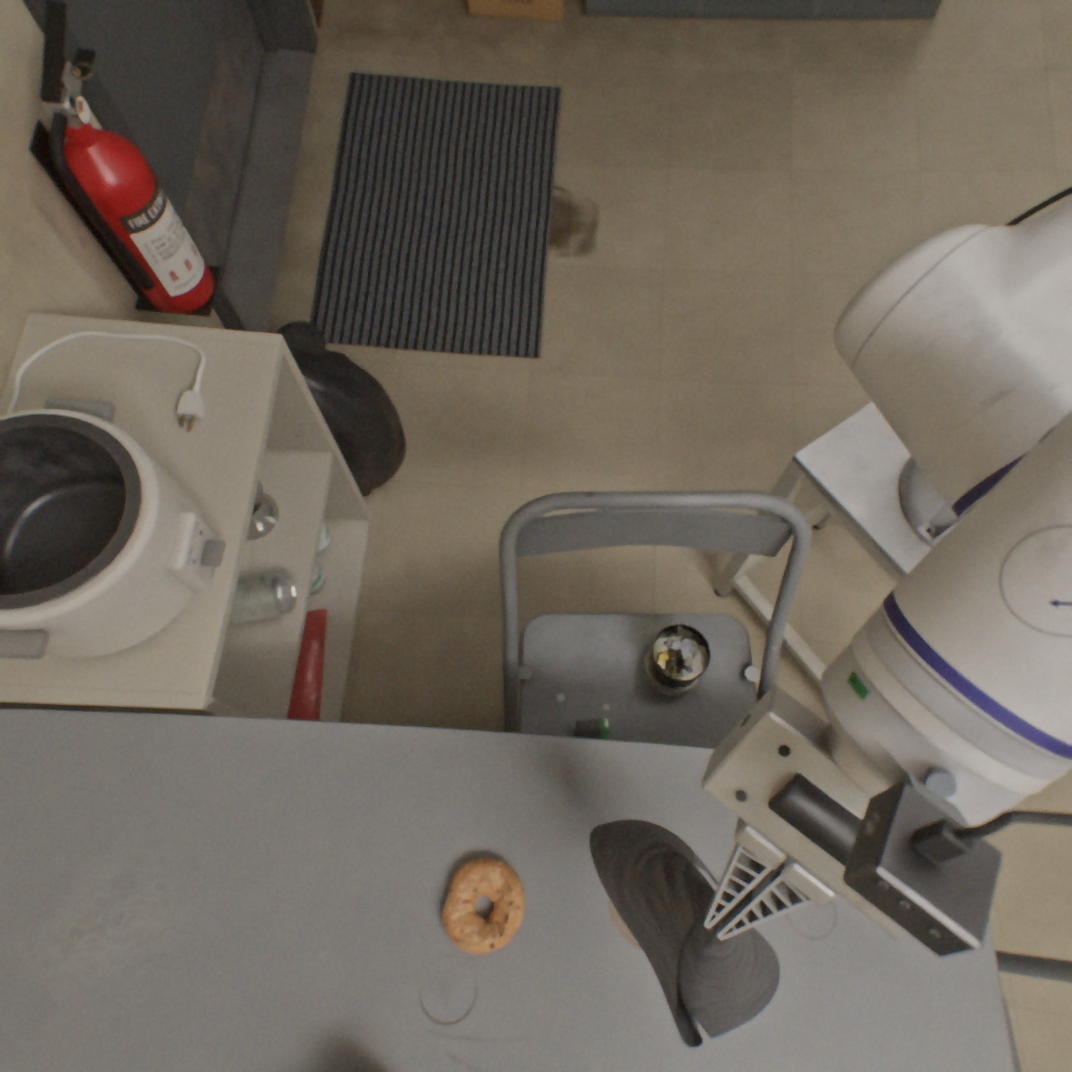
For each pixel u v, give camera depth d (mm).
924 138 2250
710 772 458
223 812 965
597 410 1986
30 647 902
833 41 2363
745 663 1312
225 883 941
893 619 397
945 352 480
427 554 1860
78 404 1001
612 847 732
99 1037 896
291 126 2266
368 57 2352
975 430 472
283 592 1341
